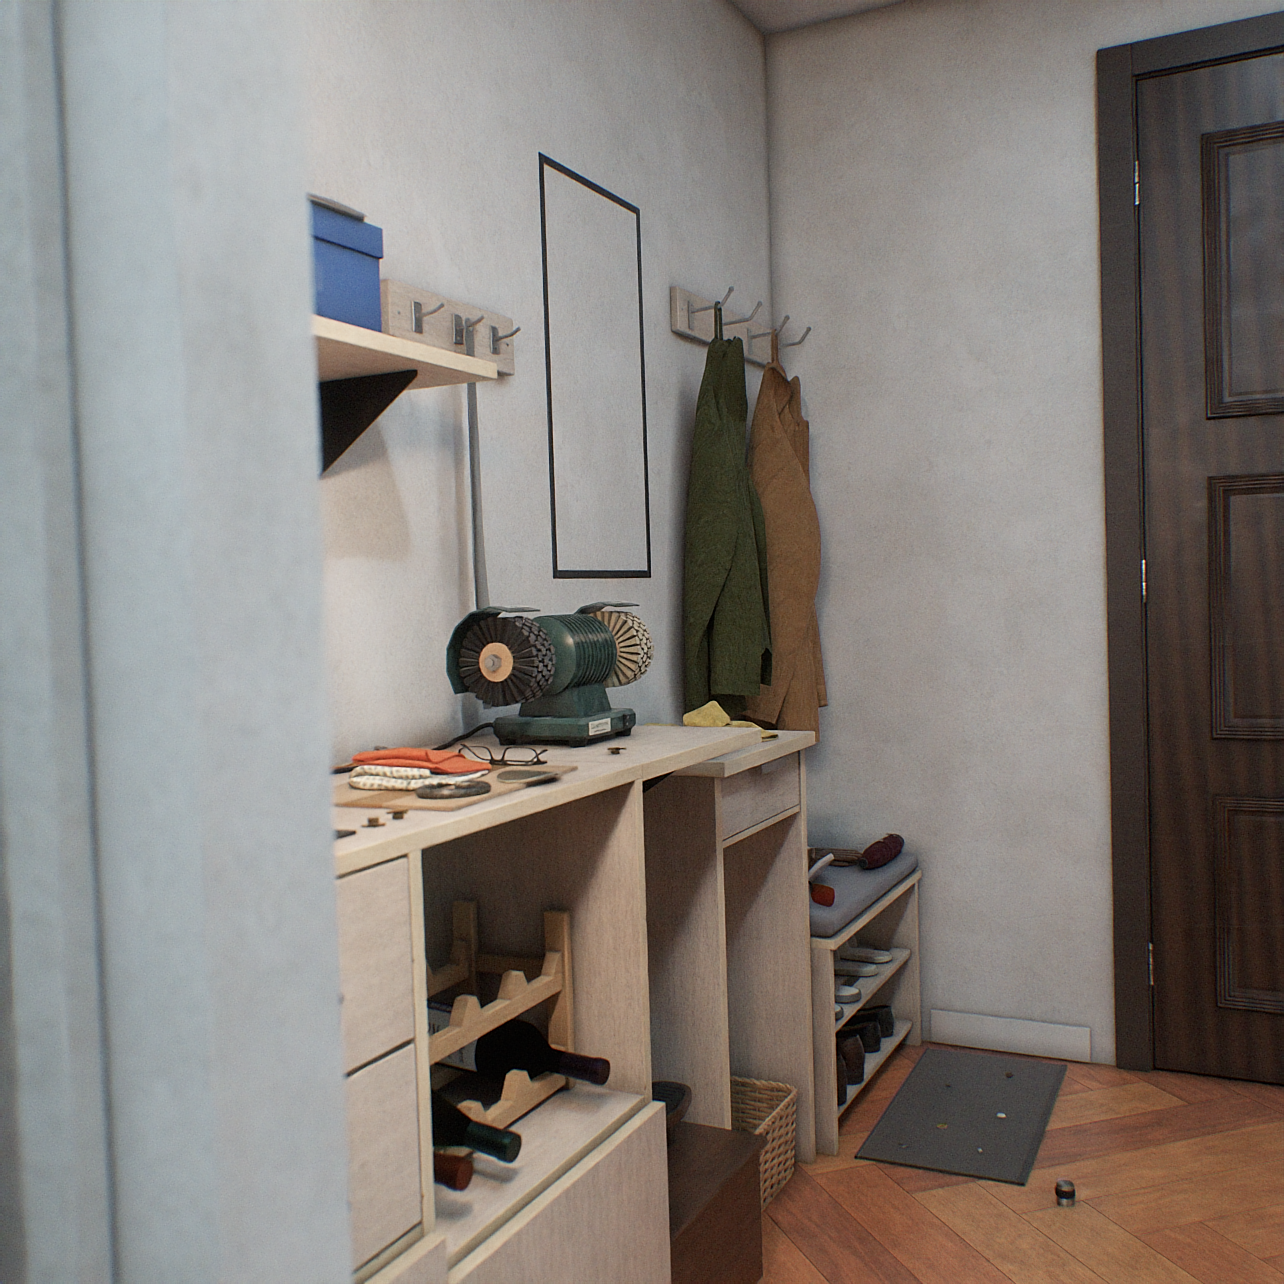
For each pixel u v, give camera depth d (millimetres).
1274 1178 2306
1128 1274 2004
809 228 3095
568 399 2238
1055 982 2915
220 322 528
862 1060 2654
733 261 2923
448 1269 1210
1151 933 2833
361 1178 1095
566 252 2238
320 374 1573
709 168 2807
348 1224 592
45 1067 535
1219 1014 2763
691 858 2060
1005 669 2933
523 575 2098
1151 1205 2221
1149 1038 2829
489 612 1739
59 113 533
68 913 529
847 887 2683
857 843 3112
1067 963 2901
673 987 2086
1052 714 2890
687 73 2708
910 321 2995
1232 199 2675
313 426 578
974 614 2959
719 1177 1807
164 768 523
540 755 1695
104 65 520
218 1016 522
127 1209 545
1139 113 2752
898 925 3032
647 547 2505
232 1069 528
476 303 1985
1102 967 2867
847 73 3036
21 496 525
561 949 1601
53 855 526
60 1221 535
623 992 1588
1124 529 2790
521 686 1688
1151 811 2806
